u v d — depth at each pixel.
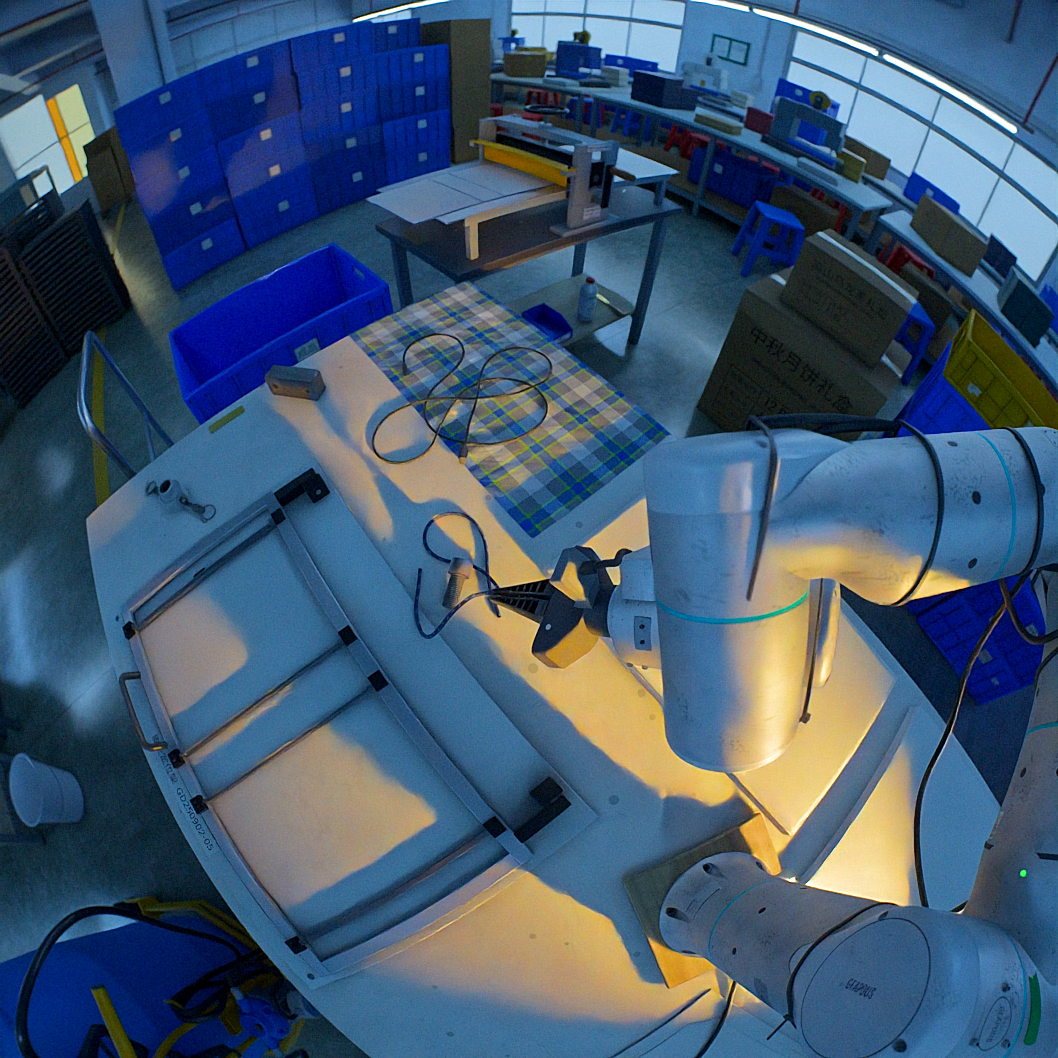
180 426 1.743
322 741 0.497
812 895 0.249
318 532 0.641
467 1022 0.314
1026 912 0.073
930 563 0.191
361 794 0.469
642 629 0.383
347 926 0.373
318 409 0.774
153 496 0.670
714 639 0.239
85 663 1.158
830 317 1.211
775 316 1.318
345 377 0.815
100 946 0.312
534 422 0.771
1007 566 0.180
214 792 0.439
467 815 0.467
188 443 0.731
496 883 0.424
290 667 0.540
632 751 0.523
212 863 0.384
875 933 0.131
